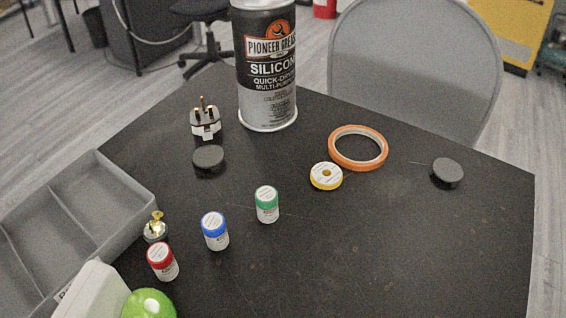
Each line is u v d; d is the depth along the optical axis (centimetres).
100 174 47.9
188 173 48.5
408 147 52.5
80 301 24.7
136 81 217.1
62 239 39.2
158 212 39.0
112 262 37.6
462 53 80.7
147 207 39.7
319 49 245.6
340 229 41.6
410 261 38.1
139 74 220.0
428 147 52.5
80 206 43.3
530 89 215.4
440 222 42.0
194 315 33.5
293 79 52.3
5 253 36.8
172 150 52.1
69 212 38.6
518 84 219.5
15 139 175.2
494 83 78.0
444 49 82.8
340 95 98.3
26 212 40.2
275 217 41.9
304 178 47.8
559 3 218.0
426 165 49.6
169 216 42.9
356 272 37.3
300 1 318.5
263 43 45.2
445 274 36.6
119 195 44.9
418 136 54.5
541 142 171.5
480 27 74.9
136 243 39.7
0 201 139.2
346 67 94.7
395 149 52.2
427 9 81.1
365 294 35.3
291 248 39.7
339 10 276.2
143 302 28.0
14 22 362.9
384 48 89.5
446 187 46.3
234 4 43.3
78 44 274.6
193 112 55.2
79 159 45.8
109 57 248.0
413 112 93.1
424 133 55.1
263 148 52.3
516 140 172.4
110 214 42.5
